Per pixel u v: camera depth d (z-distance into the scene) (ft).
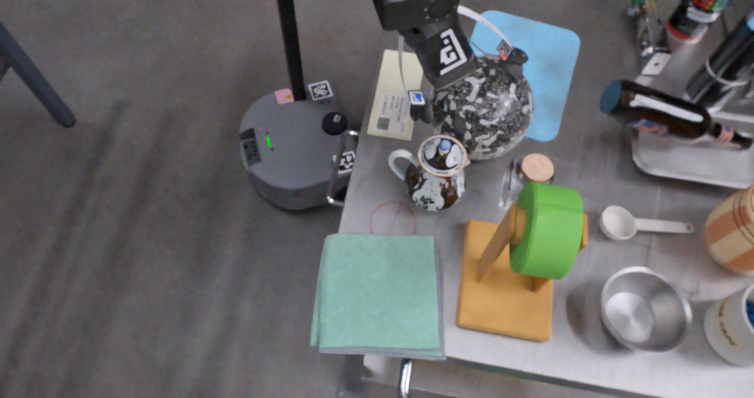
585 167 2.685
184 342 4.750
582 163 2.695
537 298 2.308
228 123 5.804
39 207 5.348
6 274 5.033
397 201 2.600
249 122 5.177
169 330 4.798
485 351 2.278
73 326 4.813
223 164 5.573
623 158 2.708
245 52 6.253
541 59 2.988
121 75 6.099
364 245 2.451
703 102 2.800
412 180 2.441
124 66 6.158
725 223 2.312
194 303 4.909
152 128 5.775
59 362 4.672
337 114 5.158
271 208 5.345
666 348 2.144
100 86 6.029
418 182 2.408
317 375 4.623
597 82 2.926
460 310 2.287
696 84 2.782
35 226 5.255
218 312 4.872
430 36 1.852
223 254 5.125
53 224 5.265
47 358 4.687
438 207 2.442
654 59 2.845
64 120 5.649
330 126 5.095
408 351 2.240
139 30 6.405
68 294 4.947
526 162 2.378
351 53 6.247
